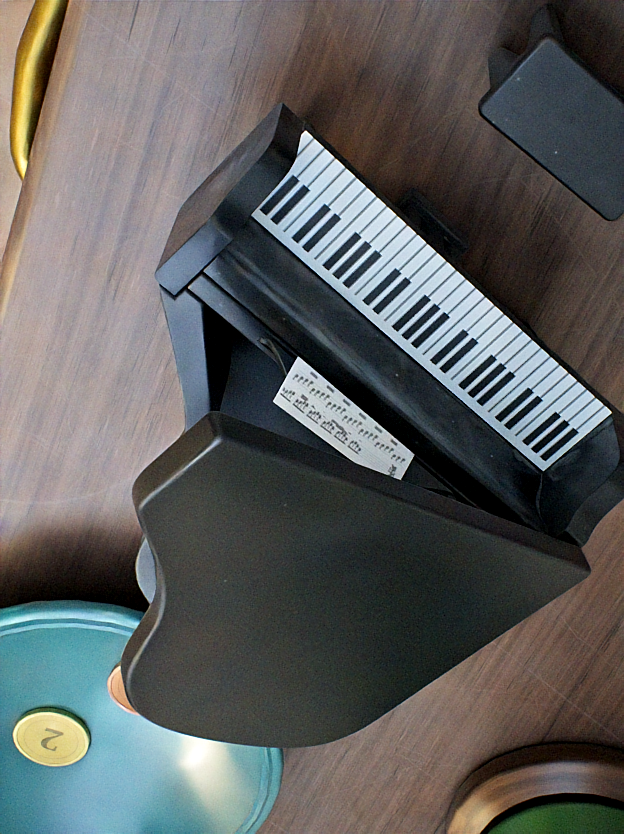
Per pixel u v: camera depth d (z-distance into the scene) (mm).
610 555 385
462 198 329
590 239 332
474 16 305
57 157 331
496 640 405
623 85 311
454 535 251
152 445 376
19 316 356
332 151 277
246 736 295
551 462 307
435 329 292
